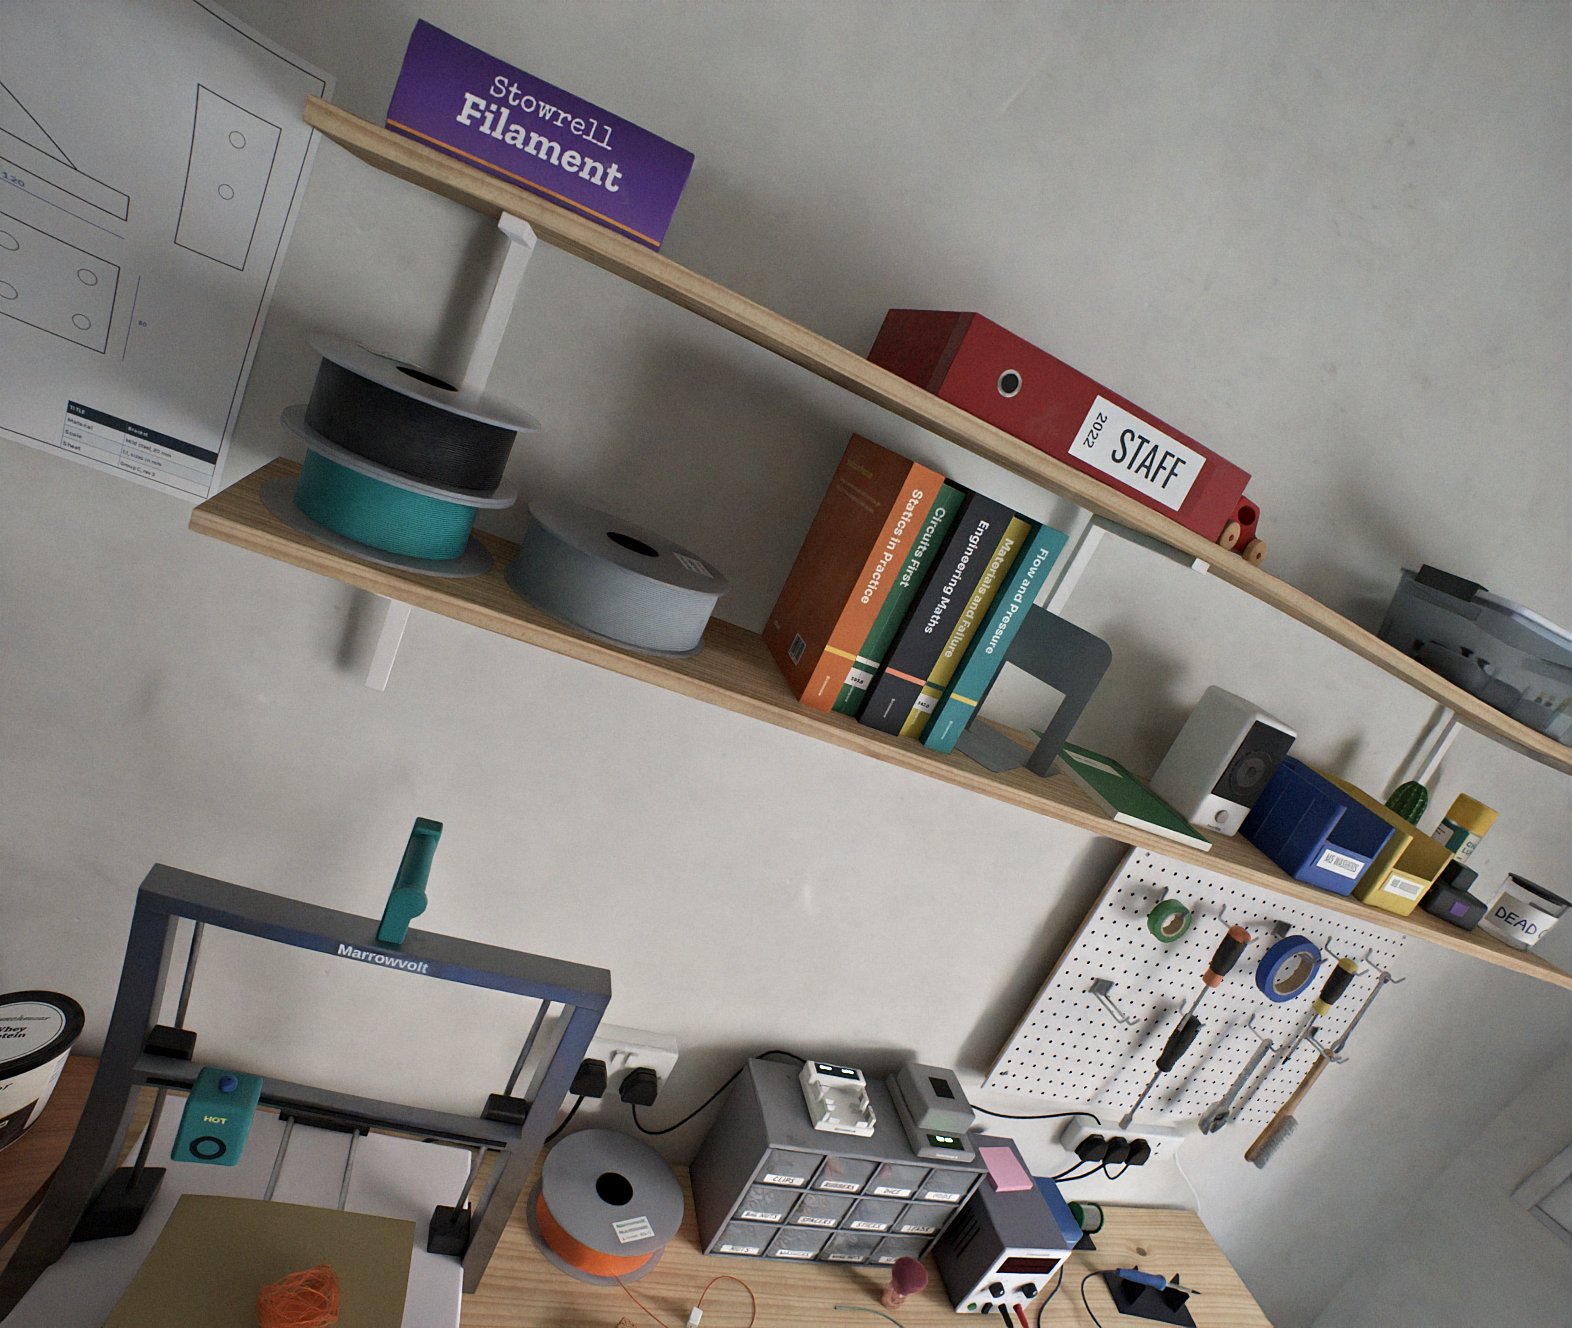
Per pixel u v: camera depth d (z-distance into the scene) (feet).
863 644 2.805
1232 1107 5.172
